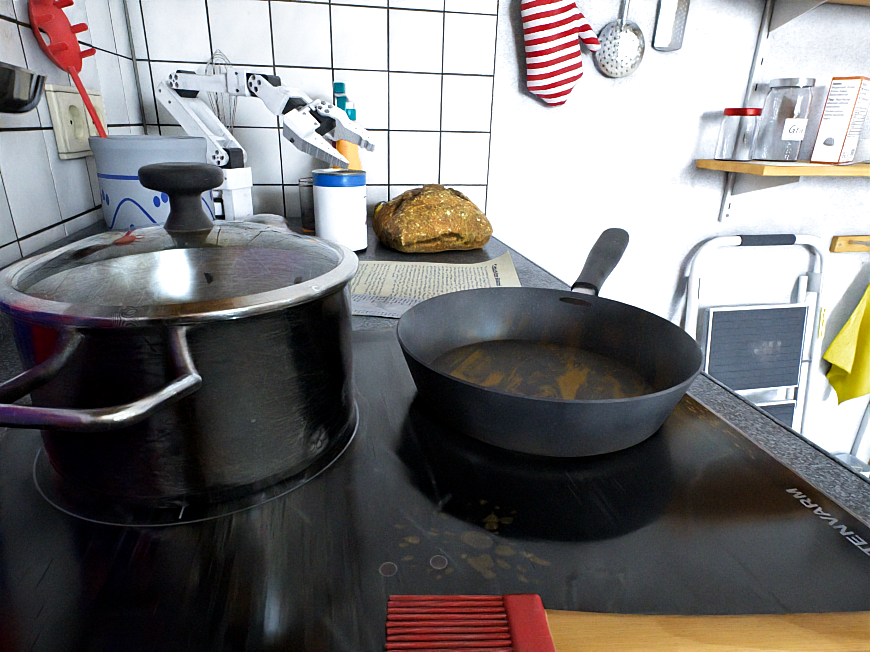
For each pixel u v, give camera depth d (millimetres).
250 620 199
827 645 186
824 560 234
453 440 315
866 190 1299
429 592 213
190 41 901
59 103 602
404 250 764
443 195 775
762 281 1333
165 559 226
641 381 384
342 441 312
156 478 244
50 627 195
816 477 298
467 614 192
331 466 289
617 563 230
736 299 1337
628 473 290
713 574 225
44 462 286
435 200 766
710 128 1157
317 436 283
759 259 1307
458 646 181
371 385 378
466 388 286
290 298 240
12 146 521
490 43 999
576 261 1206
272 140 982
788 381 1339
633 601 211
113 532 239
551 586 217
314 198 748
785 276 1342
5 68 384
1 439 305
